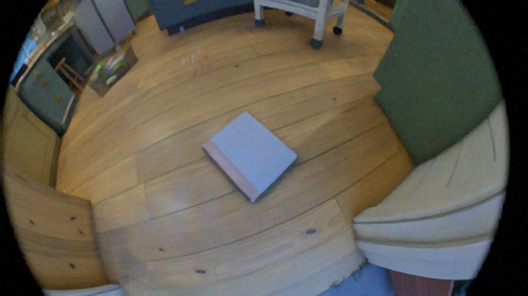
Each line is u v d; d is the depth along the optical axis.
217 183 0.455
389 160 0.448
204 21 0.928
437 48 0.159
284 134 0.507
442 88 0.209
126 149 0.521
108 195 0.444
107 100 0.677
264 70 0.637
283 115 0.537
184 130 0.535
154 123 0.560
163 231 0.398
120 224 0.400
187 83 0.636
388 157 0.452
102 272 0.291
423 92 0.297
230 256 0.370
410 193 0.269
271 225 0.401
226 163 0.446
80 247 0.253
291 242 0.378
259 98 0.572
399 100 0.421
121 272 0.320
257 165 0.439
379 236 0.259
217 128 0.530
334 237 0.370
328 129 0.507
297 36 0.768
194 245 0.383
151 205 0.431
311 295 0.302
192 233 0.398
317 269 0.334
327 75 0.617
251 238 0.389
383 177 0.426
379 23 1.071
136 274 0.327
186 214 0.420
